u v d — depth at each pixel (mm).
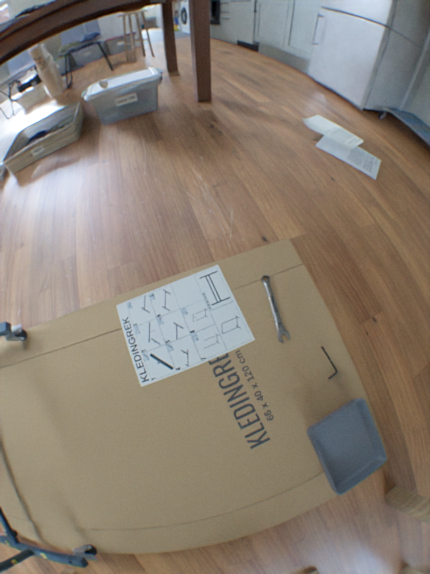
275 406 454
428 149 1008
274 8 1085
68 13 342
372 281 584
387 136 985
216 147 824
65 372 474
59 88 1363
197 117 945
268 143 844
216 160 787
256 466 396
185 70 1363
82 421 426
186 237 639
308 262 607
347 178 768
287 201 701
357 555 233
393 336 515
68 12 338
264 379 480
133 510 335
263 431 431
